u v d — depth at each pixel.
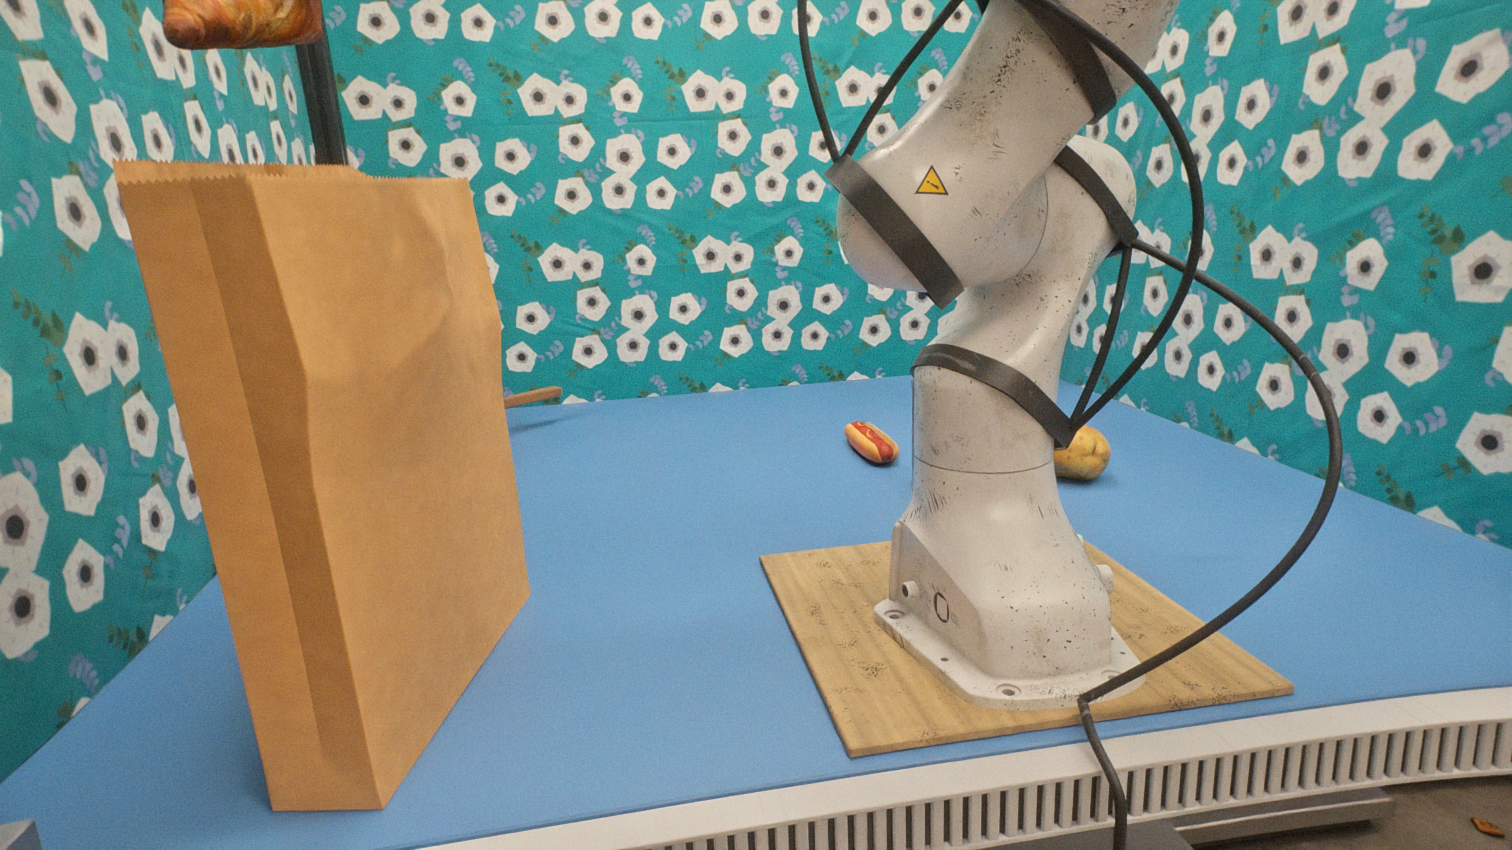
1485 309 0.866
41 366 0.695
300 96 1.387
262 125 1.210
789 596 0.806
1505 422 0.858
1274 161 1.099
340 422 0.528
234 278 0.485
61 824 0.578
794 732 0.622
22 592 0.653
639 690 0.683
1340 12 0.994
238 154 1.117
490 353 0.770
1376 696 0.640
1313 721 0.617
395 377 0.578
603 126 1.530
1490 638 0.711
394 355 0.575
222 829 0.559
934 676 0.668
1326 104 1.018
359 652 0.549
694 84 1.538
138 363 0.831
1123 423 1.340
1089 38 0.531
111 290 0.799
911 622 0.729
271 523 0.528
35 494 0.674
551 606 0.830
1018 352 0.663
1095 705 0.624
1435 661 0.680
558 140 1.523
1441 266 0.902
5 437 0.650
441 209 0.666
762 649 0.734
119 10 0.877
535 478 1.211
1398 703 0.635
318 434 0.509
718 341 1.661
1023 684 0.636
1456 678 0.658
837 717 0.622
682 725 0.637
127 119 0.861
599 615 0.807
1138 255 1.384
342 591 0.534
